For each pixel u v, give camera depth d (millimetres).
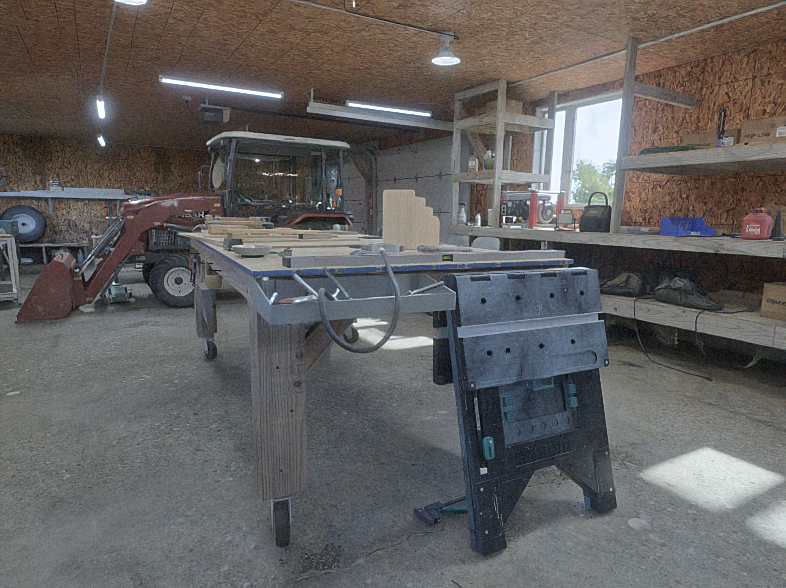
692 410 2904
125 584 1480
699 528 1797
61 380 3219
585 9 3373
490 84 5237
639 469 2211
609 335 4715
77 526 1746
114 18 3681
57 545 1646
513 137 6401
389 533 1738
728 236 3894
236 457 2255
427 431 2560
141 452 2285
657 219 4836
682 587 1508
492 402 1679
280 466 1602
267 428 1560
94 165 10456
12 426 2532
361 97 6051
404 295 1500
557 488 2045
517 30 3775
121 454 2263
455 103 5756
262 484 1584
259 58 4582
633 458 2312
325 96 6032
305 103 6440
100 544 1654
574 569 1577
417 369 3579
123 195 10595
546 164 5719
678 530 1783
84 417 2656
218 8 3465
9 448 2301
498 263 1829
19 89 5957
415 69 4843
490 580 1523
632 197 5044
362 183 9993
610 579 1536
